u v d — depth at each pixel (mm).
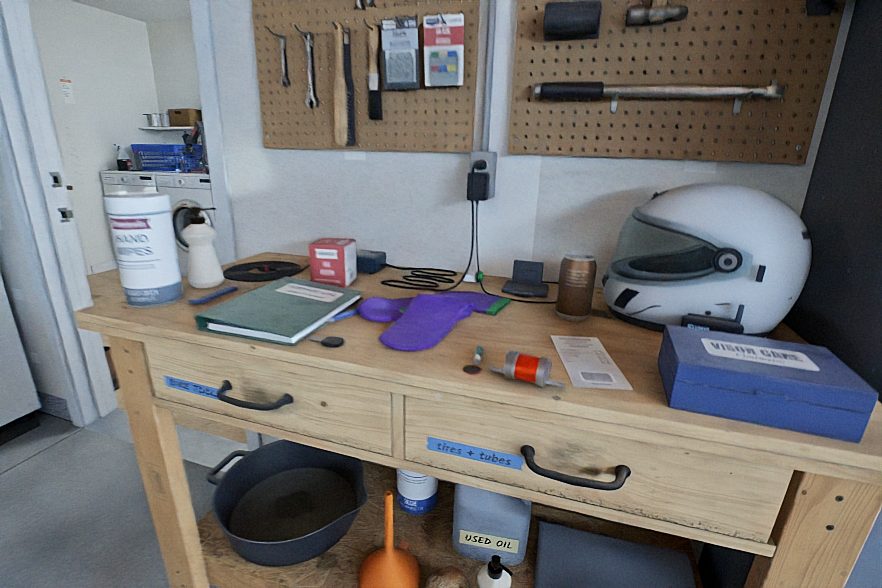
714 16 784
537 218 1015
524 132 945
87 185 3955
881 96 646
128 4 3730
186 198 3780
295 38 1040
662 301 727
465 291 959
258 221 1261
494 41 918
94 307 804
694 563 1019
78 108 3797
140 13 3986
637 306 762
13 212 1598
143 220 766
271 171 1198
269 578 959
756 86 815
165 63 4354
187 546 960
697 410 517
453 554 1034
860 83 701
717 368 495
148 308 807
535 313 836
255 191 1233
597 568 982
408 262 1151
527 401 551
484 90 948
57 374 1817
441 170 1052
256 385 732
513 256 1059
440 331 721
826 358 524
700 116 837
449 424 633
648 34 824
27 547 1281
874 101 662
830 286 727
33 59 1520
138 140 4376
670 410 523
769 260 645
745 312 677
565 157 958
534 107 924
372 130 1049
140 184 3893
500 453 620
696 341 566
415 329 719
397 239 1141
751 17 768
